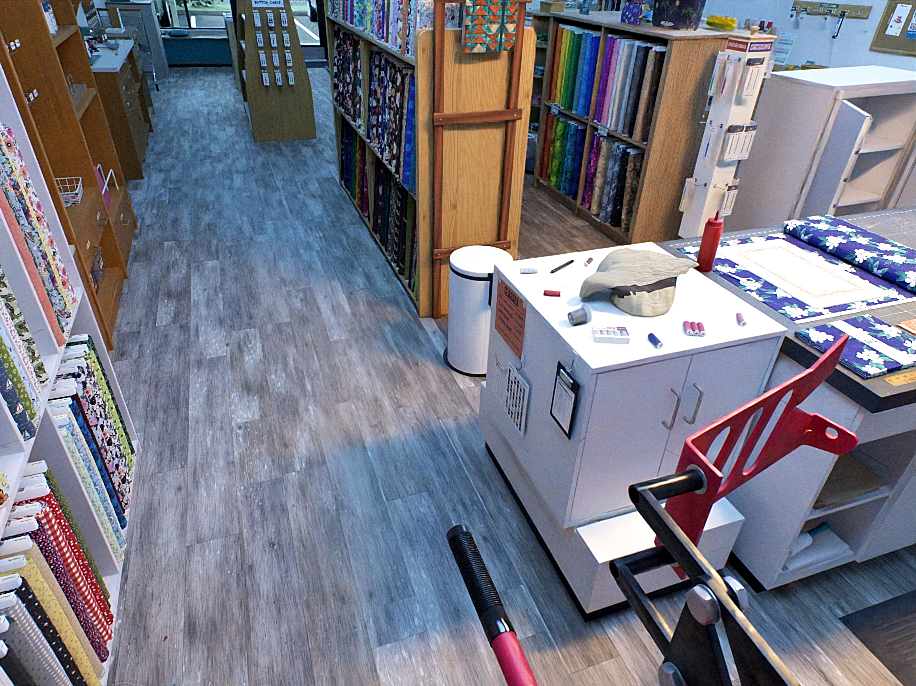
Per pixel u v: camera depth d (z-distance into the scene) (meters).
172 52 10.175
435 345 3.286
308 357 3.161
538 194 5.409
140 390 2.896
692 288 1.868
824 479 1.689
